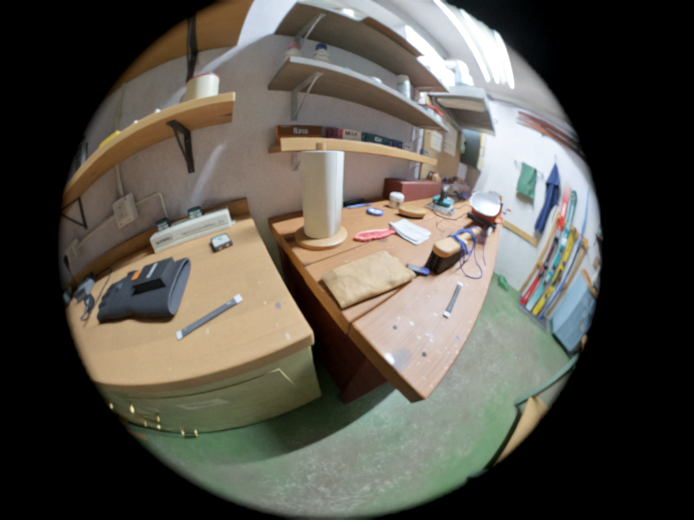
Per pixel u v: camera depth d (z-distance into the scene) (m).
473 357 0.723
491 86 0.490
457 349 0.161
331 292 0.270
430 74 0.351
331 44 0.271
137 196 0.238
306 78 0.271
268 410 0.343
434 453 0.238
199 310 0.172
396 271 0.282
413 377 0.143
